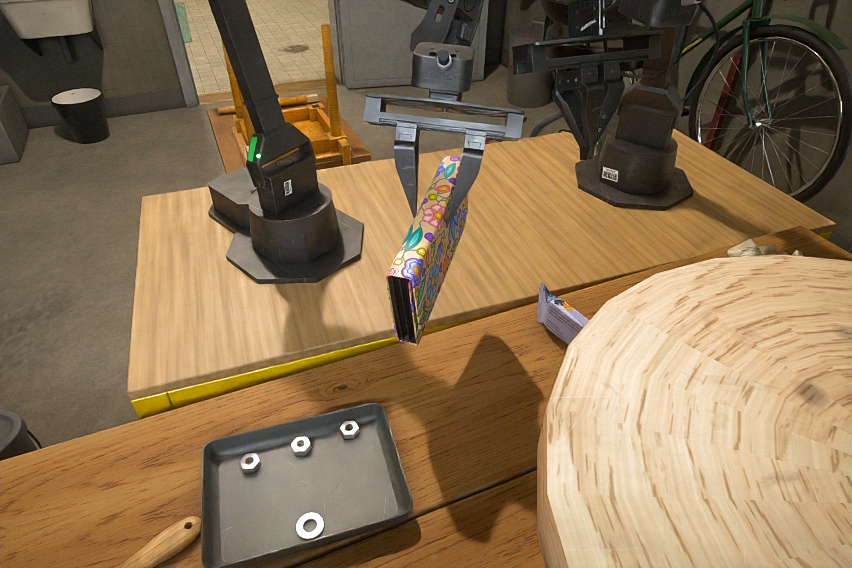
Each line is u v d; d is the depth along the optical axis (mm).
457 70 430
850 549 127
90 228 2472
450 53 438
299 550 475
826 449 148
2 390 1752
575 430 152
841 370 169
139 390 657
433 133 3276
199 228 924
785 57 2256
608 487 139
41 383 1775
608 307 192
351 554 482
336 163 1972
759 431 152
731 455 146
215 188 920
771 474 142
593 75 522
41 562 475
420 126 532
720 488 139
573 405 159
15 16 2704
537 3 3672
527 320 715
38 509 512
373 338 736
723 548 127
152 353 702
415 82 441
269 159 769
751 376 167
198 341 719
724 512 134
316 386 628
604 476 141
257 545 484
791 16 1866
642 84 931
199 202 990
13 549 484
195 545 487
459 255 868
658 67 895
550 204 990
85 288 2146
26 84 3170
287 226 799
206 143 3156
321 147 1952
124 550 483
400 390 624
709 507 135
